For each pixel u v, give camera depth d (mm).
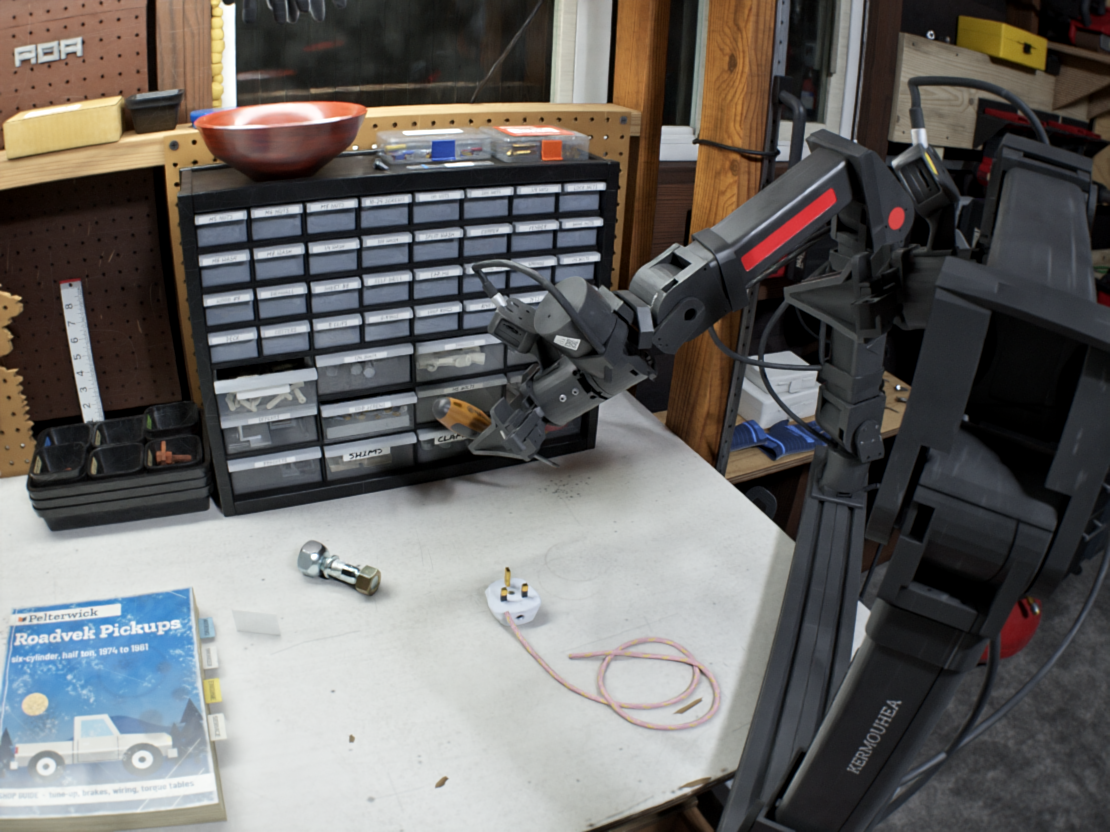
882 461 2055
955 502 244
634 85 1083
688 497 972
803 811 330
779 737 570
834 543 817
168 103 843
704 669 689
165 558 809
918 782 371
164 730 557
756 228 680
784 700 617
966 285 237
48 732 525
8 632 624
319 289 823
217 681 633
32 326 961
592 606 786
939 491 247
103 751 522
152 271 1008
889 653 279
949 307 239
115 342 1024
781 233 689
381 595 789
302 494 920
